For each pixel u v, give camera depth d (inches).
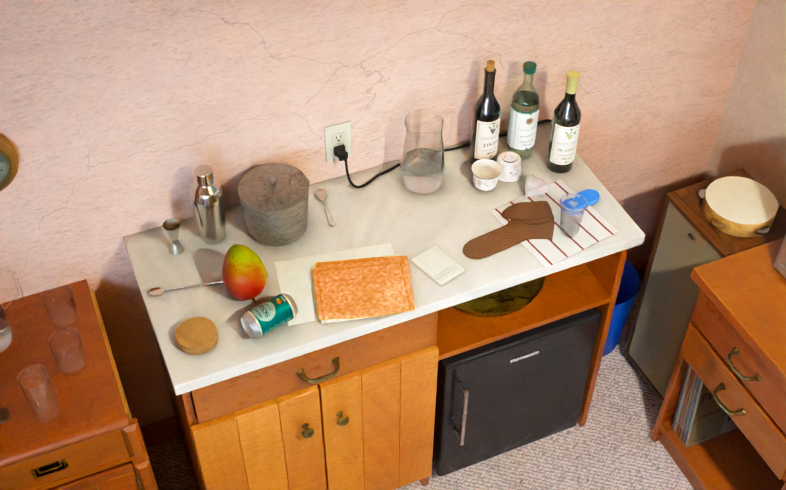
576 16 106.25
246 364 90.58
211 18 88.93
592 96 115.57
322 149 104.50
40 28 83.10
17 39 82.93
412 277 97.87
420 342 99.84
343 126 103.27
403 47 99.76
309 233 101.94
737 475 118.21
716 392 105.50
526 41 105.79
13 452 88.98
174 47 89.39
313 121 101.50
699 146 130.08
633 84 117.00
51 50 84.82
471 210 104.42
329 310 94.05
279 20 91.90
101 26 85.19
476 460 121.04
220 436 97.03
